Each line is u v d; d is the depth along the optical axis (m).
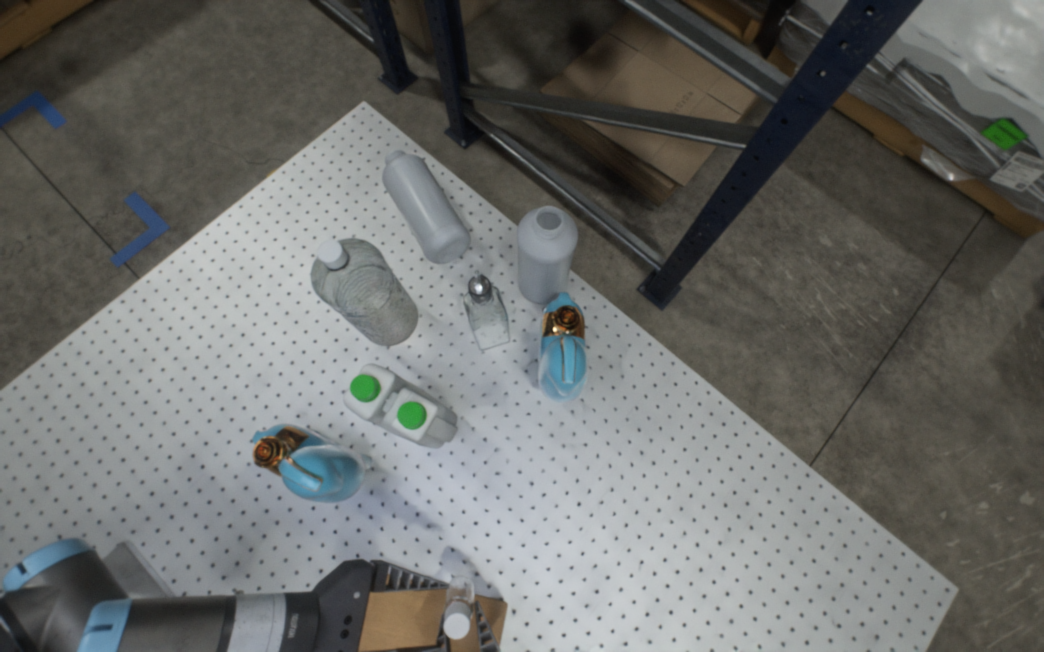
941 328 1.618
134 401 0.729
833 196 1.761
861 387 1.548
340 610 0.444
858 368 1.567
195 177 1.702
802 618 0.670
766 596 0.677
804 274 1.662
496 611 0.657
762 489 0.720
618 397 0.755
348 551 0.677
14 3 1.751
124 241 1.619
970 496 1.456
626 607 0.667
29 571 0.401
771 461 0.733
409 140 0.886
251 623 0.393
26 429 0.712
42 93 1.789
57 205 1.652
